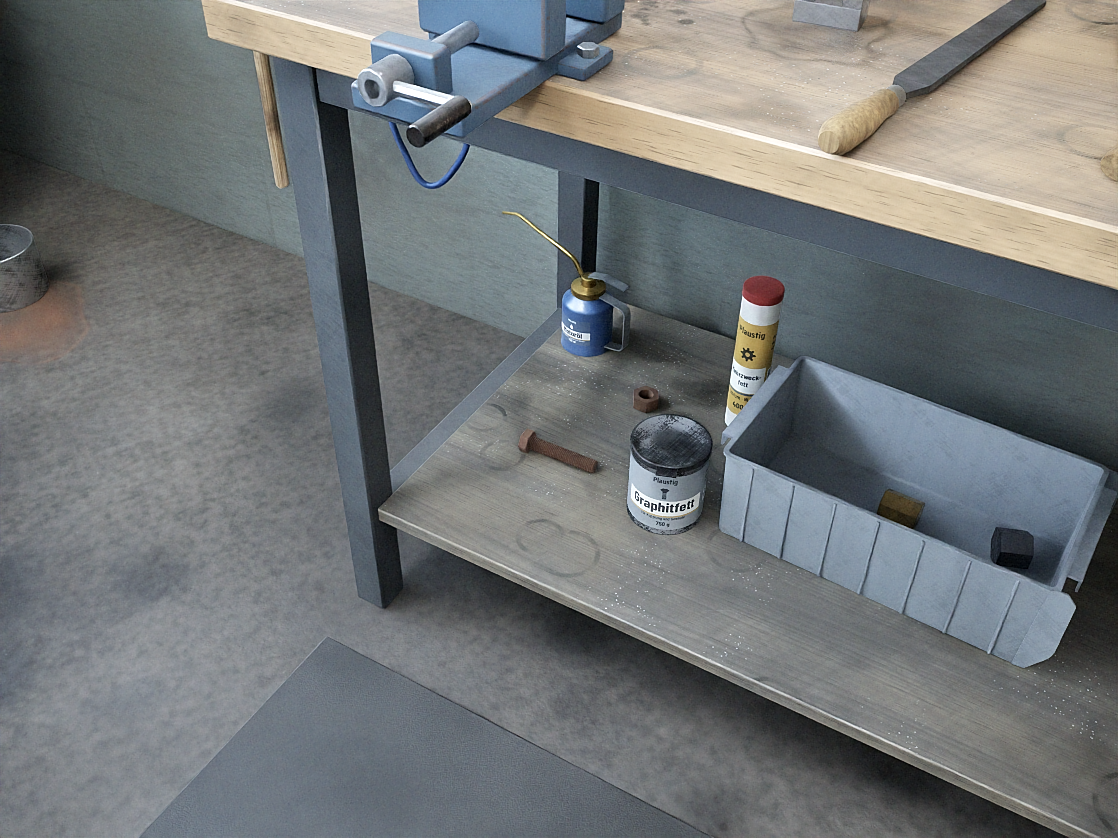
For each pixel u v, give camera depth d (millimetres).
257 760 1414
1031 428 1669
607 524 1467
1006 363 1629
